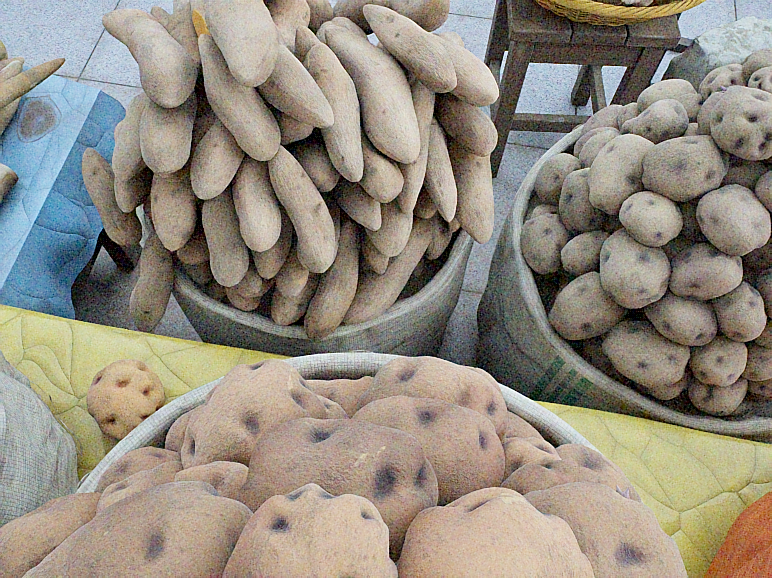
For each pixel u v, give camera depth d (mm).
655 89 811
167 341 756
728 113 619
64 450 607
